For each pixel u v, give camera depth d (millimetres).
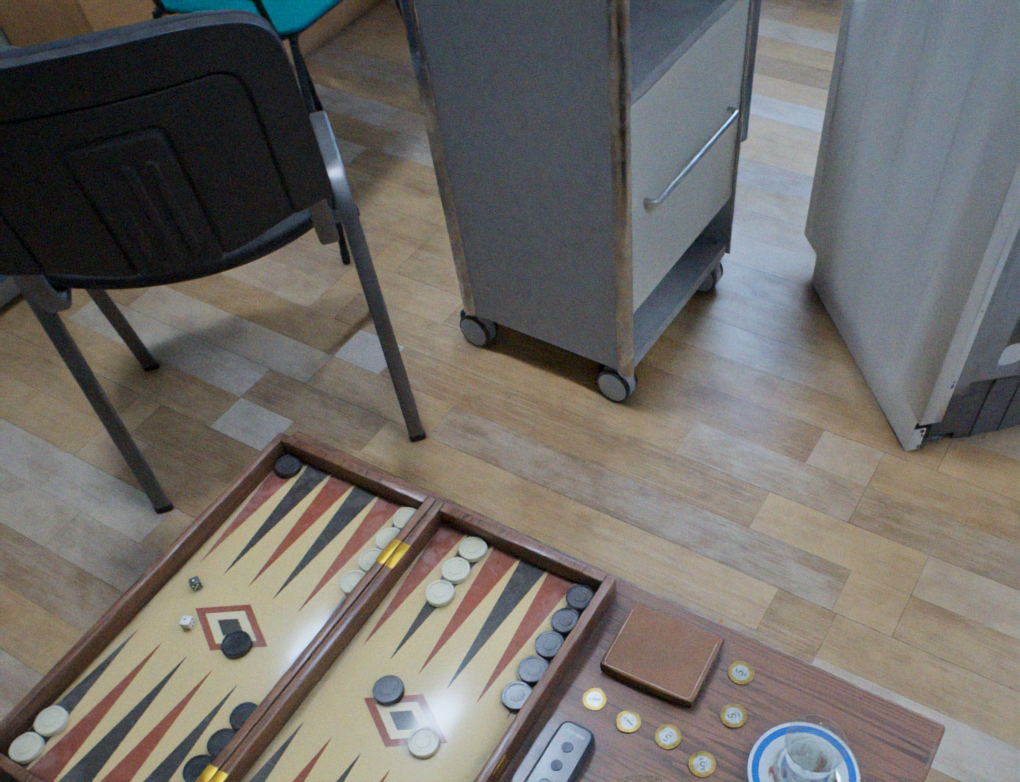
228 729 932
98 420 1821
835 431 1705
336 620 976
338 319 1951
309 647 959
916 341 1539
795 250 1999
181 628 1012
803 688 942
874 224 1600
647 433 1726
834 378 1780
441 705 944
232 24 1026
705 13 1370
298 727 938
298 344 1914
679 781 894
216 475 1724
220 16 1030
